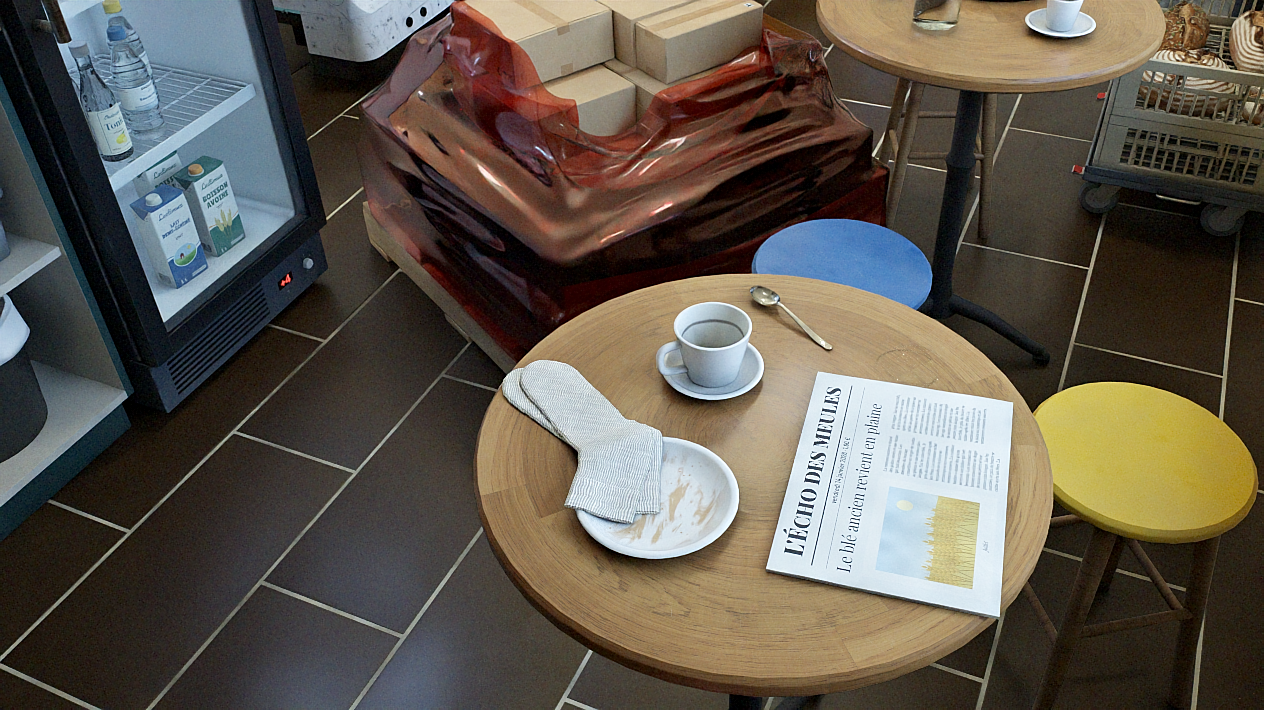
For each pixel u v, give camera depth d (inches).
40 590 79.78
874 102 130.38
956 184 88.43
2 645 76.27
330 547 81.88
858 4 80.58
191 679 73.69
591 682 72.46
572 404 48.90
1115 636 73.74
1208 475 59.79
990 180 105.39
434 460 88.32
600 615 40.67
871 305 53.94
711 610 40.67
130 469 88.72
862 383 49.40
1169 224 109.49
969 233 109.51
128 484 87.47
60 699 72.87
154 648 75.66
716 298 54.78
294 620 77.02
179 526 83.96
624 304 54.67
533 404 49.19
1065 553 79.18
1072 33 75.32
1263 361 93.80
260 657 74.81
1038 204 112.96
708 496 44.62
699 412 48.65
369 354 98.57
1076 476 60.05
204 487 86.95
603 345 52.34
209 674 73.94
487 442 47.69
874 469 45.44
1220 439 61.77
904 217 112.01
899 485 44.74
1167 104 100.26
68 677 74.14
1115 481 59.71
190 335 90.27
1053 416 63.59
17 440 83.27
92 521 84.64
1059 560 78.67
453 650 74.71
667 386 50.01
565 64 94.10
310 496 85.83
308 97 136.30
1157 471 60.17
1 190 77.04
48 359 90.99
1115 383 65.50
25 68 72.69
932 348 51.36
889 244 77.00
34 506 85.41
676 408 48.89
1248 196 101.27
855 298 54.40
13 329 80.37
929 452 46.08
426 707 71.49
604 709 70.92
